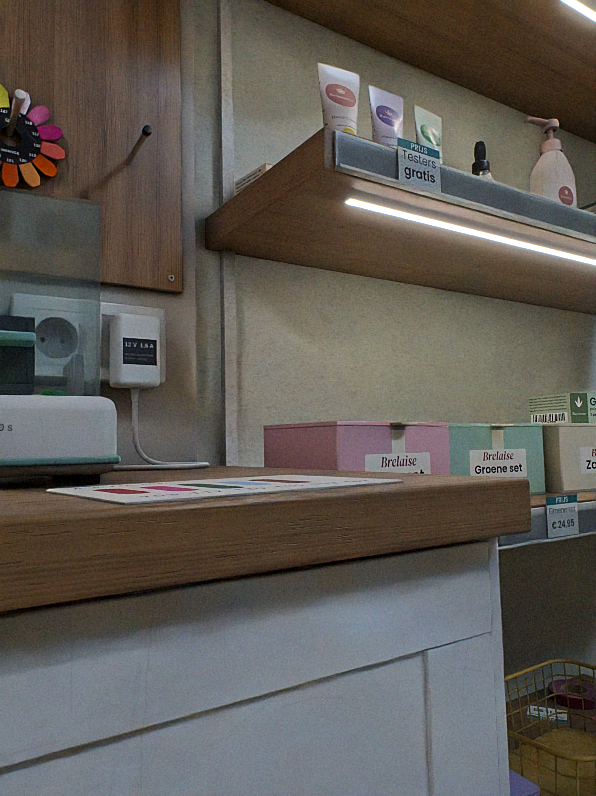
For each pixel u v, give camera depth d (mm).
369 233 712
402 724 303
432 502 296
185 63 744
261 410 788
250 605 259
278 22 849
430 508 295
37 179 621
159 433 691
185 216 728
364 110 924
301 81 863
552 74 1018
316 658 275
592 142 1255
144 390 685
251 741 258
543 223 698
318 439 582
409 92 980
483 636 335
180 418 706
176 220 711
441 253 794
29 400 339
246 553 240
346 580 287
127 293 683
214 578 233
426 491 295
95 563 209
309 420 827
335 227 690
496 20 885
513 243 738
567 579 1107
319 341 846
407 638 305
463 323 1009
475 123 1063
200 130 771
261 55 830
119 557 213
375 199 614
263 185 637
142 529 218
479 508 314
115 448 360
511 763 793
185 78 742
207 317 756
